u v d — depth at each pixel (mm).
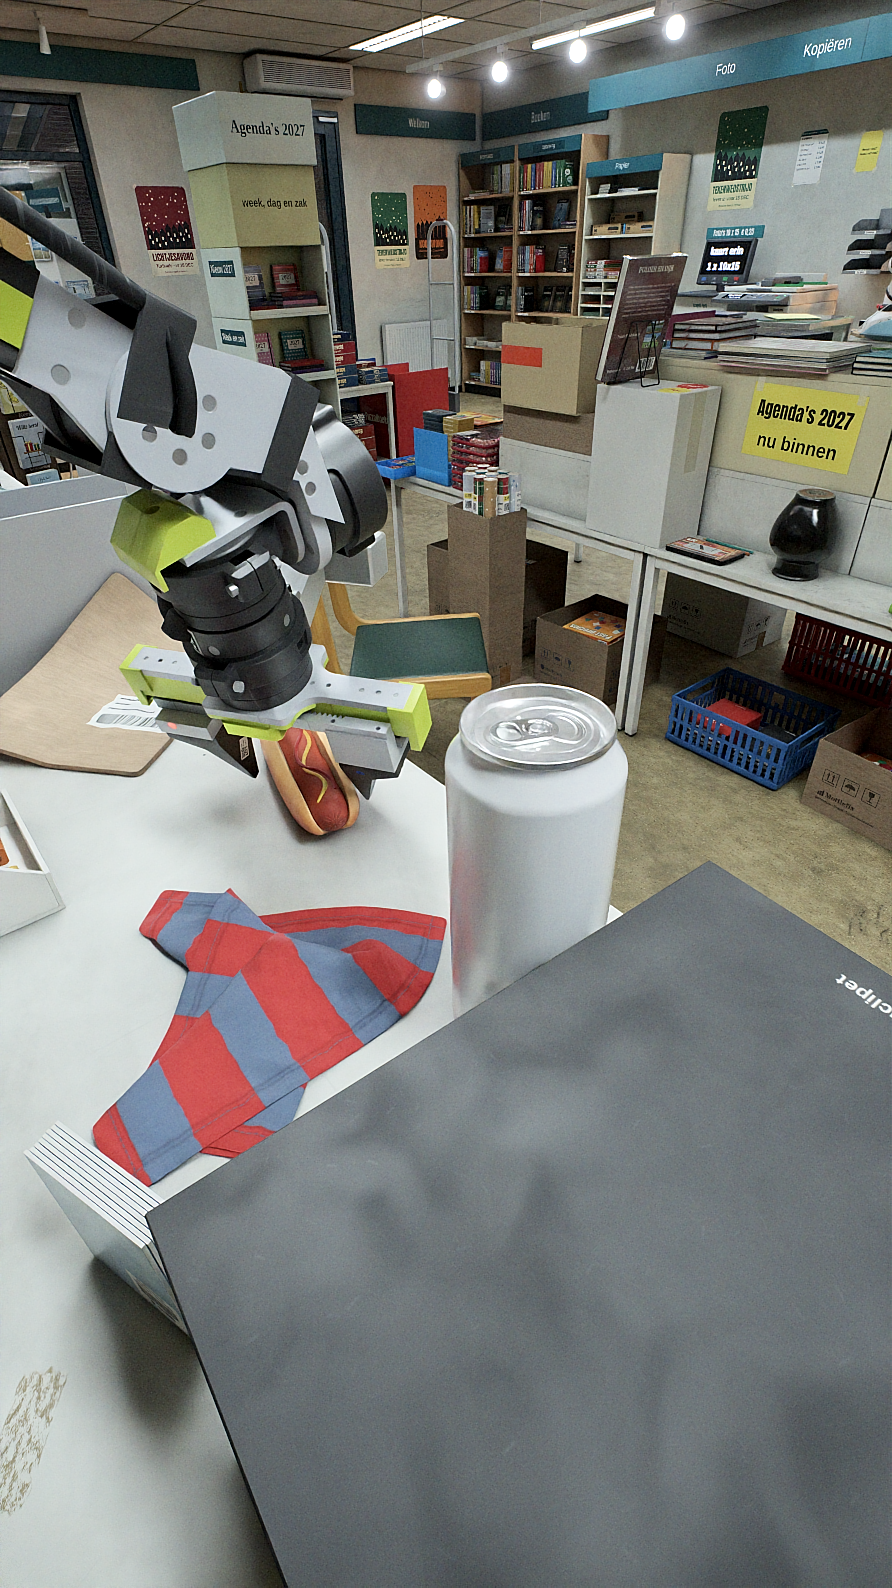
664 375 2097
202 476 306
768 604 2893
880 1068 204
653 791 2238
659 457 1996
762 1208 175
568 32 5550
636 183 6430
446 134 7235
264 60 5894
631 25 5570
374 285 7477
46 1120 323
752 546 2080
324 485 346
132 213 6019
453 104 7170
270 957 369
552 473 2375
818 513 1780
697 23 5586
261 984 360
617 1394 148
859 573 1882
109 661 646
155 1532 218
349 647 3116
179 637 369
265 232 3713
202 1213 178
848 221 5353
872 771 1954
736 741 2399
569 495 2355
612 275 6592
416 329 7856
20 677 642
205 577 332
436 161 7310
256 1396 149
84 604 648
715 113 5758
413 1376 151
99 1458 231
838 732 2088
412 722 401
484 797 249
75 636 640
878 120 5007
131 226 6053
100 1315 263
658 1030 216
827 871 1935
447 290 7980
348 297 7374
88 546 629
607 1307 160
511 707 277
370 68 6584
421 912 419
